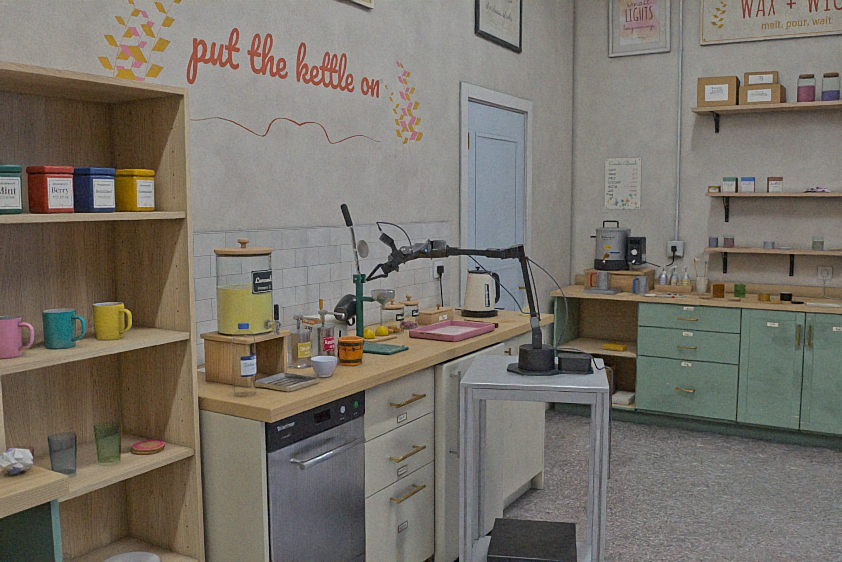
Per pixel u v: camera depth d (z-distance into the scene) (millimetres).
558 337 5416
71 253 2195
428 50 3870
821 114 4831
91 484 1924
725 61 5097
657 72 5331
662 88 5324
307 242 3125
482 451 3018
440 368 2938
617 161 5529
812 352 4526
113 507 2359
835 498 3793
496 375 2657
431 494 2975
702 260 5291
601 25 5500
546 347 2725
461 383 2554
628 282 5254
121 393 2363
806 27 4809
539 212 5208
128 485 2387
